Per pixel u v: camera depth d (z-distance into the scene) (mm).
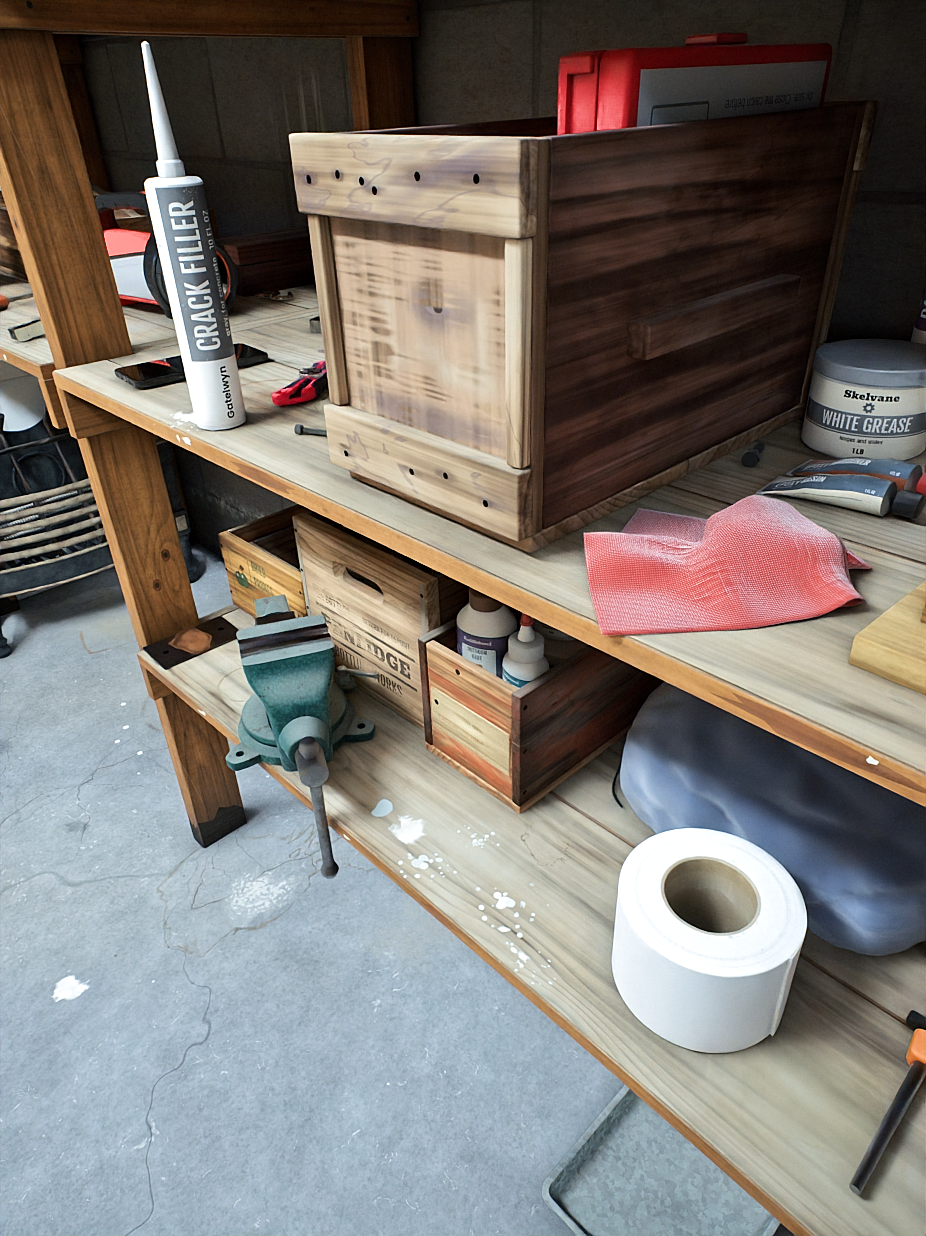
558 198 484
